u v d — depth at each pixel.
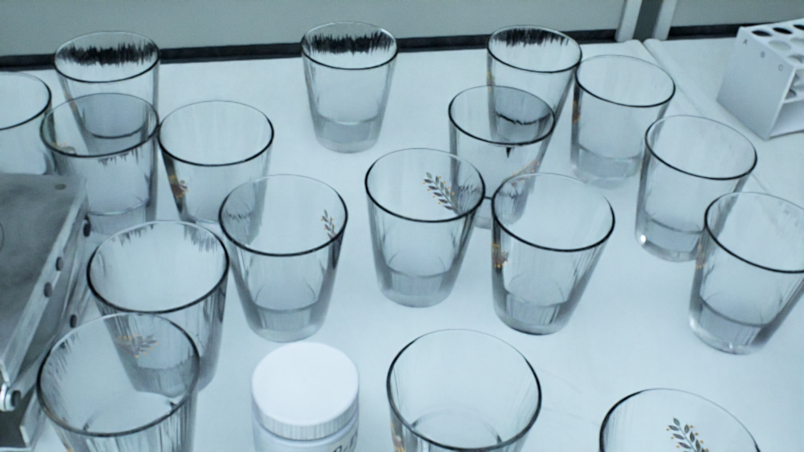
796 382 0.630
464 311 0.664
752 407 0.610
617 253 0.726
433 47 0.974
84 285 0.634
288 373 0.536
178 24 0.892
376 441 0.570
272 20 0.910
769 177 0.817
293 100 0.872
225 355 0.617
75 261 0.625
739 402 0.613
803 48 0.846
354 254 0.705
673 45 1.011
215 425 0.571
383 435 0.574
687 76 0.952
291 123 0.841
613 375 0.625
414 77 0.920
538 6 0.963
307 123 0.843
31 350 0.604
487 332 0.649
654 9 0.992
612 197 0.784
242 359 0.615
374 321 0.651
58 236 0.574
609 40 1.012
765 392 0.621
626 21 0.990
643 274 0.708
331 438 0.524
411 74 0.925
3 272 0.545
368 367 0.617
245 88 0.884
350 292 0.672
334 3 0.912
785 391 0.623
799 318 0.681
